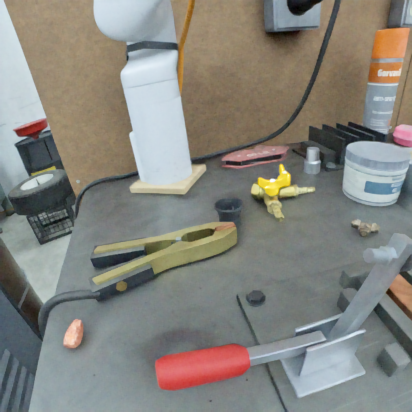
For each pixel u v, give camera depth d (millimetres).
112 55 477
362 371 180
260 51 517
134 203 474
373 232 314
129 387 213
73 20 424
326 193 410
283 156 551
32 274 1835
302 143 538
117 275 294
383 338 200
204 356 162
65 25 427
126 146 600
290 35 503
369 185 349
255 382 202
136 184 509
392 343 177
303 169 492
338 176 453
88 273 339
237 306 264
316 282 261
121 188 539
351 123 538
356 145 371
